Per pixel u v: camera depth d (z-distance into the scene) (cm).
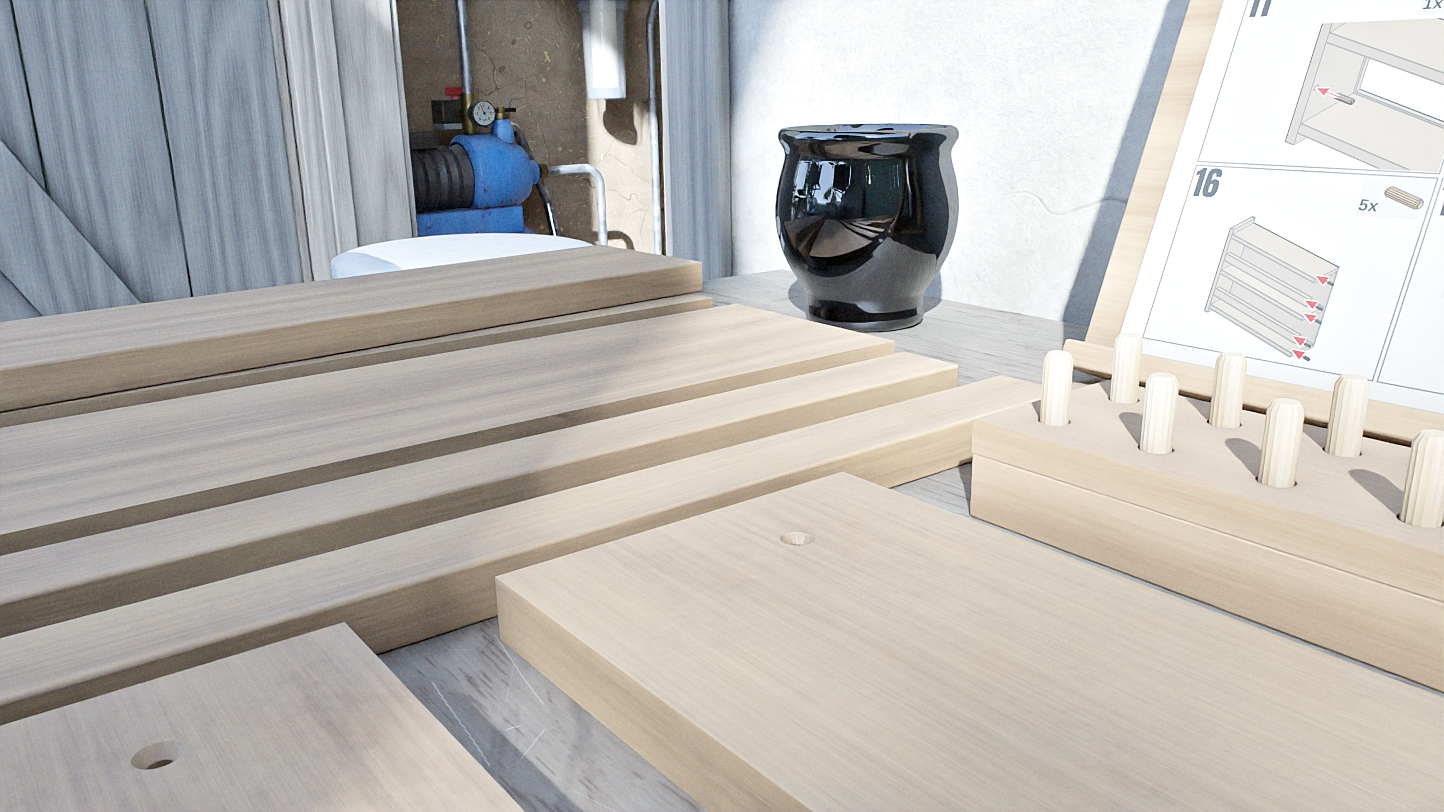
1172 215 40.1
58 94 141.8
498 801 17.5
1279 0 38.5
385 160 165.5
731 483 31.1
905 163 52.4
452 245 143.8
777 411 38.0
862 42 68.8
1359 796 17.2
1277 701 19.9
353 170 162.9
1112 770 18.0
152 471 32.9
